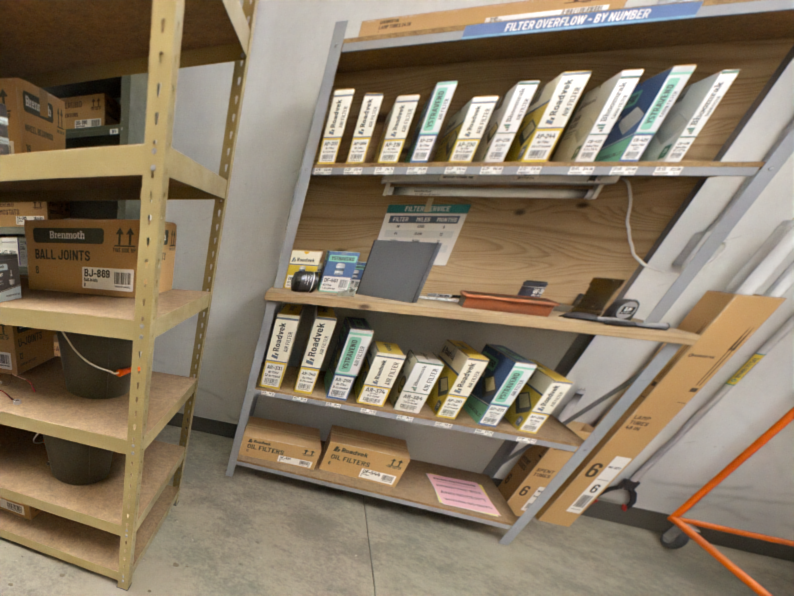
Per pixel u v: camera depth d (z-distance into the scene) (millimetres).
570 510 1634
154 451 1591
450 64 1239
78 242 1095
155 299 812
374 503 1806
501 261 1436
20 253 1998
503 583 1387
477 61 1210
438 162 1197
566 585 1379
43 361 1580
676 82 933
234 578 1406
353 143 1267
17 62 1062
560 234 1330
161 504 1647
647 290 1307
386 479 1725
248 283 1875
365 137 1246
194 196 1144
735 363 1298
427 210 1454
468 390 1379
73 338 1126
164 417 1159
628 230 1164
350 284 1594
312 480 1806
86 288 1156
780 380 1268
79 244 1097
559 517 1666
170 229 1137
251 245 1785
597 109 1032
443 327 1628
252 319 1954
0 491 1374
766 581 1396
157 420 1120
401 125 1192
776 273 1160
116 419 1122
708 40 993
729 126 1061
